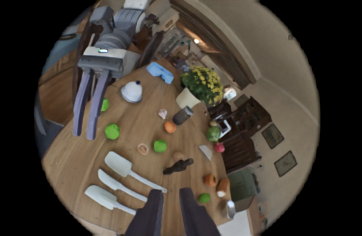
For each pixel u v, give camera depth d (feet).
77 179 0.504
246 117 8.683
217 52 14.505
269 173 4.827
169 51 10.067
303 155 2.848
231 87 28.966
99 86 0.396
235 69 15.135
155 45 3.564
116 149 1.038
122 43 0.414
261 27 3.397
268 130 6.808
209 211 1.248
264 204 3.491
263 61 7.077
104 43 0.341
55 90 2.004
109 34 0.339
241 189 4.842
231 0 2.902
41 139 0.809
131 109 1.604
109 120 1.184
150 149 1.404
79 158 0.642
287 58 3.322
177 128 2.228
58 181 0.315
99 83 0.396
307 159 2.339
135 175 0.976
